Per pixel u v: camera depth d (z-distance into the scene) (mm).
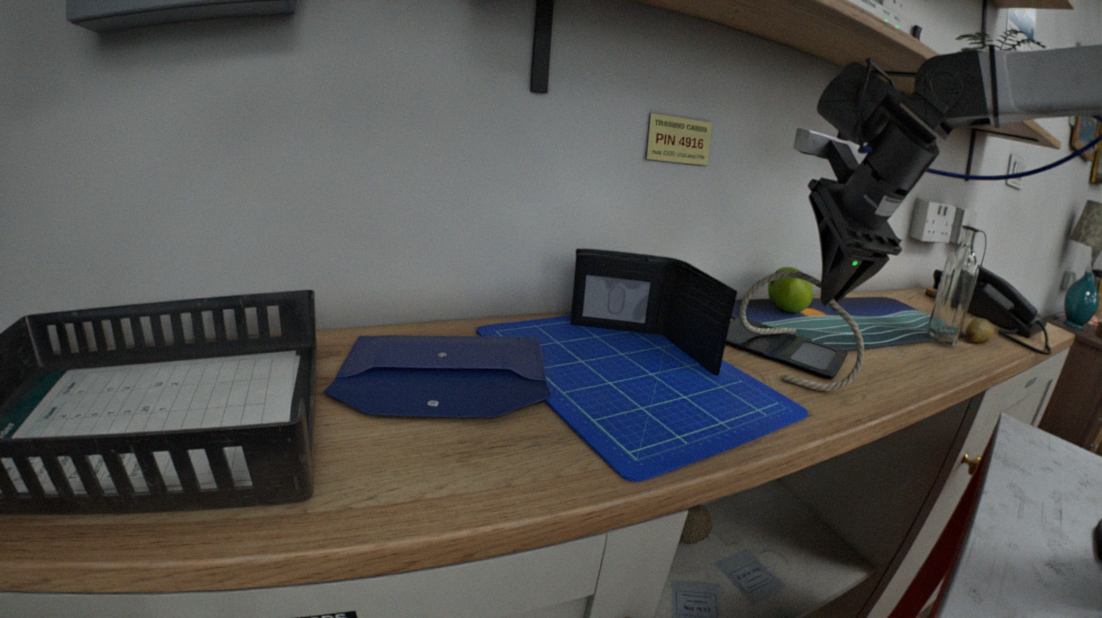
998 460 406
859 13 429
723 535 850
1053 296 1521
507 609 339
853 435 421
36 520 227
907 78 626
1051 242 1325
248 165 473
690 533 800
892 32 454
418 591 303
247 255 506
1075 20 973
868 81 385
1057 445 423
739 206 710
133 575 224
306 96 469
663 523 360
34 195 383
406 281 584
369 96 493
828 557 779
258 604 265
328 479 326
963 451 611
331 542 273
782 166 713
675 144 634
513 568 323
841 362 545
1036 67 257
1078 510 314
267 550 258
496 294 629
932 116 331
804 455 397
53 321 392
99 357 424
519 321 615
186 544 247
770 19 514
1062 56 237
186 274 486
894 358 582
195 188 459
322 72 465
